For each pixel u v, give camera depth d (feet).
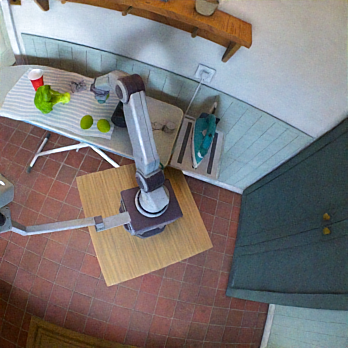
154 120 3.496
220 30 2.100
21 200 4.972
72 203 5.357
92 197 3.217
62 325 4.052
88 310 4.395
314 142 4.011
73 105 3.219
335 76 2.623
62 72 3.432
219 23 2.152
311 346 3.434
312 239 3.173
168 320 4.771
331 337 3.102
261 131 4.206
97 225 2.212
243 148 4.848
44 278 4.404
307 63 2.641
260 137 4.369
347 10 1.719
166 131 3.436
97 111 3.288
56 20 2.867
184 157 3.429
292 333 4.184
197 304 5.120
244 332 5.027
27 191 5.113
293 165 4.439
